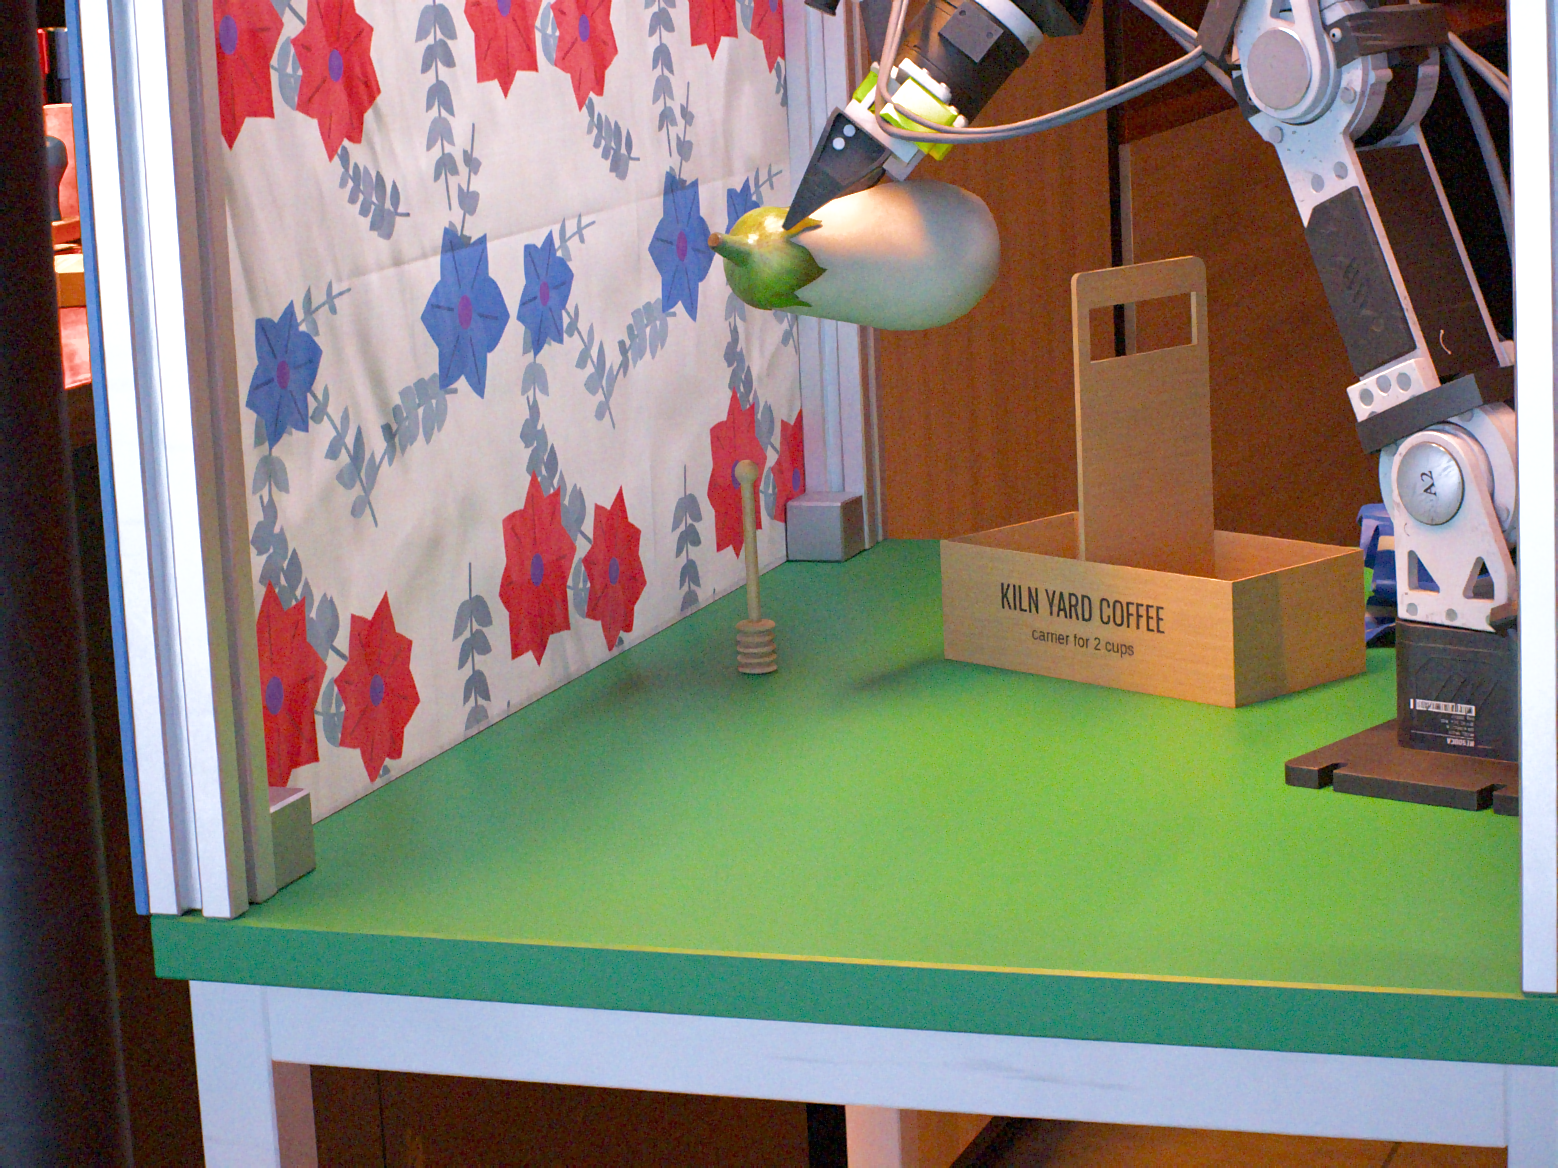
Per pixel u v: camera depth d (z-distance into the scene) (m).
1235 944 1.413
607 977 1.456
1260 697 1.810
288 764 1.638
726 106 2.127
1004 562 1.898
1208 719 1.779
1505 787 1.587
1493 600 1.625
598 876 1.553
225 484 1.500
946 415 3.045
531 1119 2.269
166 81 1.447
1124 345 3.571
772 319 2.205
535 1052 1.485
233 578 1.508
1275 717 1.776
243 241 1.589
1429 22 1.663
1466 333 1.664
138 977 1.813
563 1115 2.316
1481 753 1.638
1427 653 1.647
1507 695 1.624
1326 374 4.476
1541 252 1.279
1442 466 1.626
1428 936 1.409
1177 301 3.768
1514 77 1.270
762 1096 1.454
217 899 1.510
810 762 1.733
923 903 1.490
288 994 1.519
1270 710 1.791
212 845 1.506
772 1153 2.678
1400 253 1.653
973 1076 1.422
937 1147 3.061
